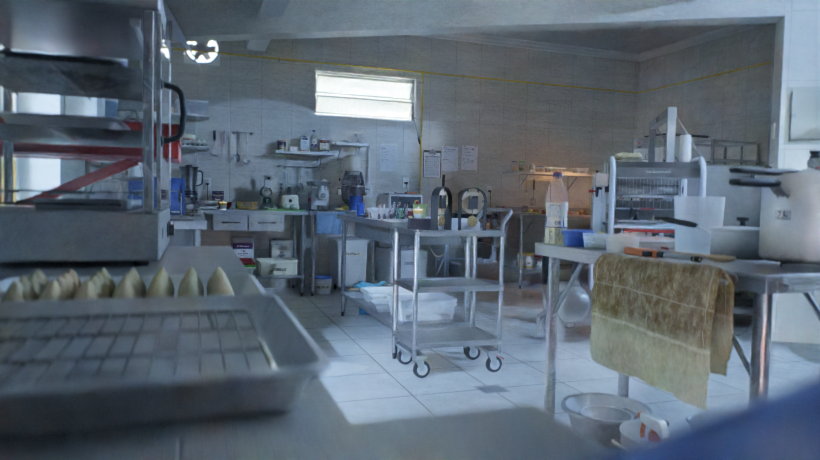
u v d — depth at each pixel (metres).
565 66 8.083
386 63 7.283
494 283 3.789
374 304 4.441
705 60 7.369
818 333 4.728
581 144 8.226
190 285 0.717
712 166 5.037
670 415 3.043
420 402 3.155
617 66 8.348
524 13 5.068
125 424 0.380
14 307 0.601
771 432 0.152
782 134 4.720
